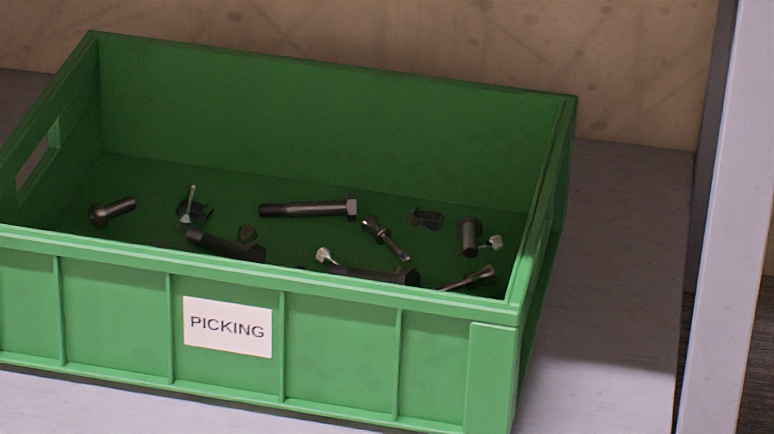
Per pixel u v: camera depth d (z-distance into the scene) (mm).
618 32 1663
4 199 1426
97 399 1385
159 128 1616
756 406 1603
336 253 1525
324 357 1347
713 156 1661
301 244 1534
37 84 1760
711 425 1237
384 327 1323
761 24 1089
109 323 1371
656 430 1379
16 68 1787
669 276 1541
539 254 1433
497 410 1328
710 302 1190
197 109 1598
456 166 1575
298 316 1334
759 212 1151
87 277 1354
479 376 1316
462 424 1352
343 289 1303
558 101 1525
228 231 1546
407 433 1366
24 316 1384
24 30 1765
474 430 1341
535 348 1455
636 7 1648
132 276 1346
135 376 1386
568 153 1524
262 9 1711
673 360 1449
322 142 1589
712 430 1239
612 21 1659
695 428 1240
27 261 1358
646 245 1577
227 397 1372
